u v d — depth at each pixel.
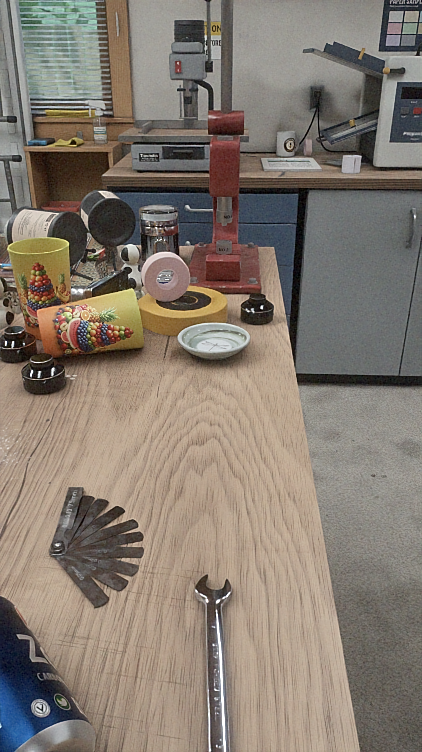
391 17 2.461
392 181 2.095
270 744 0.342
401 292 2.293
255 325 0.881
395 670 1.354
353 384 2.547
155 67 2.587
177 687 0.373
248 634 0.407
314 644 0.400
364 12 2.458
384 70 2.043
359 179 2.097
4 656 0.325
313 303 2.330
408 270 2.252
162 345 0.819
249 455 0.592
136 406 0.675
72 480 0.556
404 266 2.245
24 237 0.977
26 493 0.540
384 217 2.164
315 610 0.425
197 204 2.173
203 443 0.610
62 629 0.411
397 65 2.068
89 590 0.439
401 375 2.460
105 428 0.635
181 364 0.768
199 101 2.642
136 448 0.602
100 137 2.599
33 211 0.988
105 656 0.392
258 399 0.689
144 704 0.363
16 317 0.908
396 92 2.106
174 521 0.507
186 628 0.412
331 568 1.625
